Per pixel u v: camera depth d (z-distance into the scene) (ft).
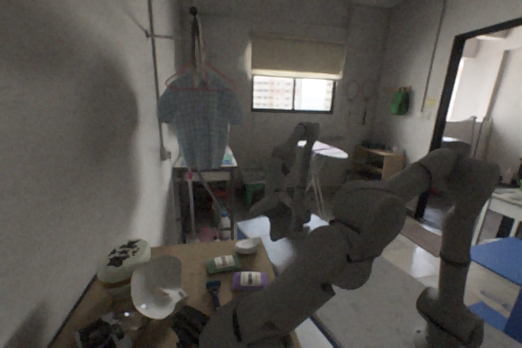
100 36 2.551
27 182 1.498
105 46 2.666
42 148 1.638
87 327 1.557
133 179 3.483
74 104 2.034
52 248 1.712
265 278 2.273
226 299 2.042
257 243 2.714
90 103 2.303
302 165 3.236
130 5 3.551
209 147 4.810
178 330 1.512
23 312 1.441
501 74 16.468
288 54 10.753
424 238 8.638
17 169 1.424
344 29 11.022
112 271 1.764
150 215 4.358
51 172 1.723
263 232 3.482
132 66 3.570
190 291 2.114
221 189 9.914
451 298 1.625
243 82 10.802
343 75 11.605
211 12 9.787
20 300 1.421
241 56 10.484
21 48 1.478
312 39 10.664
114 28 2.932
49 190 1.697
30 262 1.506
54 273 1.727
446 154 1.127
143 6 4.254
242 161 11.824
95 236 2.333
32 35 1.573
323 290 0.945
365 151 12.852
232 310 1.139
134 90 3.634
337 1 10.672
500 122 16.597
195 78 3.043
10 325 1.348
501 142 16.569
